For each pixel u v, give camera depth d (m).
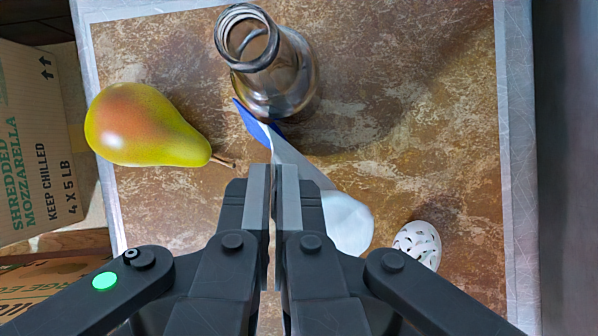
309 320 0.065
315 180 0.241
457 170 0.359
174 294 0.080
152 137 0.313
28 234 0.551
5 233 0.513
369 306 0.084
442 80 0.350
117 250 0.499
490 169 0.357
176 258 0.089
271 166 0.127
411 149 0.360
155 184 0.380
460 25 0.343
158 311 0.081
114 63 0.367
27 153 0.564
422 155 0.360
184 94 0.367
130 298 0.073
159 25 0.360
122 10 0.361
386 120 0.358
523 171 0.453
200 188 0.378
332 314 0.066
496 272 0.369
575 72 0.489
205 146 0.349
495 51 0.344
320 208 0.110
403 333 0.093
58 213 0.615
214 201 0.378
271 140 0.155
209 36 0.358
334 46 0.352
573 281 0.536
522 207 0.459
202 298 0.069
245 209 0.101
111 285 0.075
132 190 0.382
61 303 0.070
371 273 0.082
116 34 0.364
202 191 0.378
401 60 0.350
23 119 0.563
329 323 0.065
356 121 0.360
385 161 0.363
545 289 0.613
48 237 0.885
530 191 0.456
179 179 0.378
